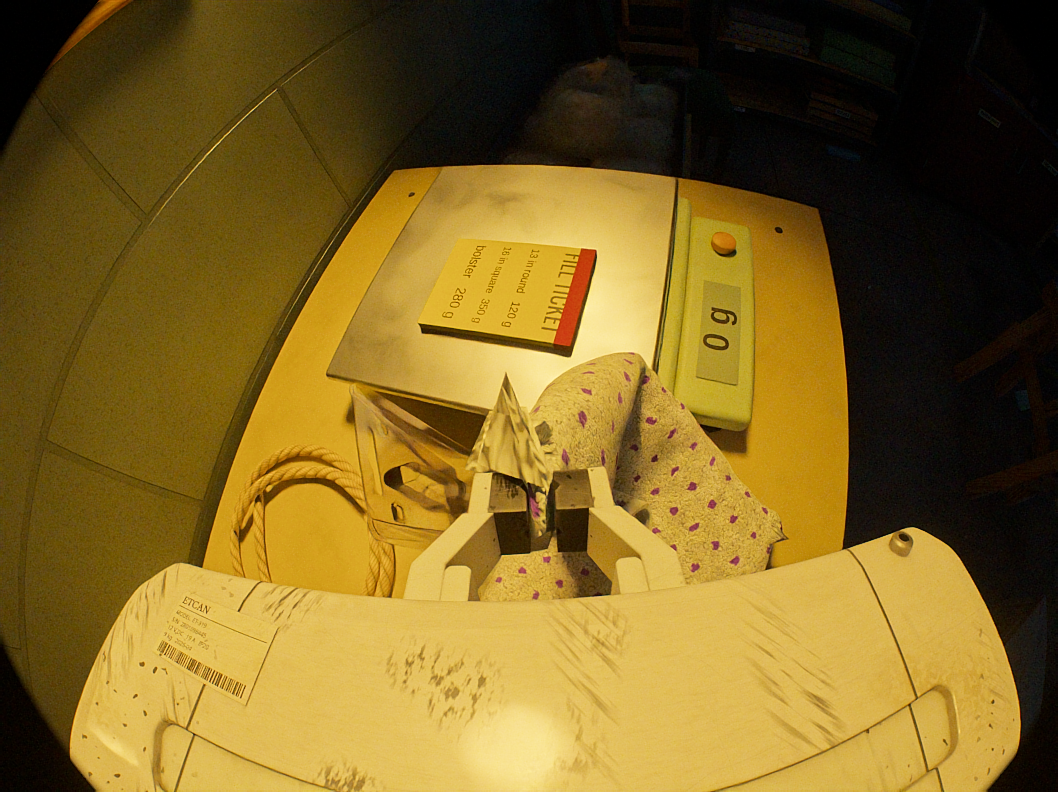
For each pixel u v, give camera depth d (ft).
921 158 3.859
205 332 0.968
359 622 0.194
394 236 1.383
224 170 0.854
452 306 0.967
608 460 0.484
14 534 0.297
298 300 1.347
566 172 1.165
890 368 3.429
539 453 0.340
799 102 5.044
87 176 0.414
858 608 0.171
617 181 1.116
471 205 1.160
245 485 1.020
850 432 3.269
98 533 0.603
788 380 0.945
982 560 2.314
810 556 0.765
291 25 0.796
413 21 1.342
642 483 0.818
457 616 0.203
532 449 0.322
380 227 1.424
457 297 0.976
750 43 3.994
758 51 4.054
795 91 5.141
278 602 0.199
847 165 4.828
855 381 3.457
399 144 1.643
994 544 2.319
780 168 4.881
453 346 0.951
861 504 2.978
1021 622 0.522
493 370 0.907
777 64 5.064
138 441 0.764
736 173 4.901
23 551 0.318
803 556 0.769
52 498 0.453
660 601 0.206
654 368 0.856
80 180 0.397
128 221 0.597
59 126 0.252
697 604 0.199
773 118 5.076
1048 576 1.737
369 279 1.309
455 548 0.277
